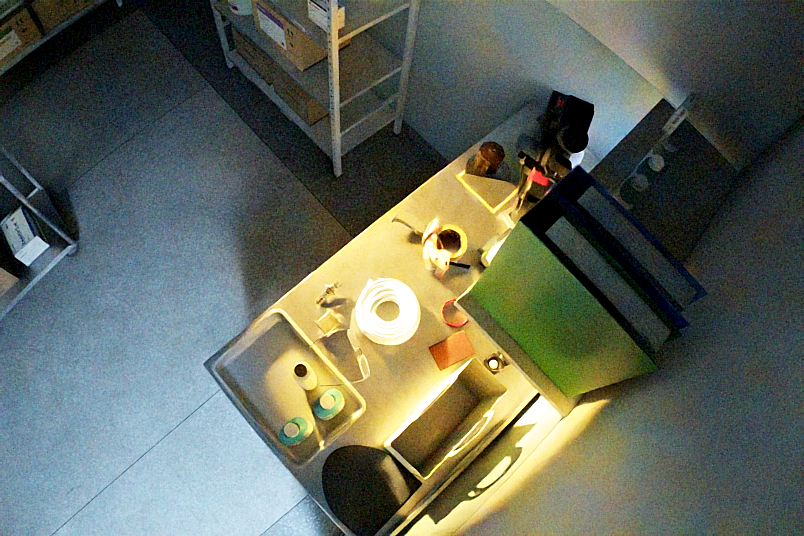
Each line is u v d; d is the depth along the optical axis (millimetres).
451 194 1471
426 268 1368
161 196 2336
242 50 2458
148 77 2618
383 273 1358
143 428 1919
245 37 2320
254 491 1883
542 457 787
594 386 767
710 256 864
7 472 1731
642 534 357
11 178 2291
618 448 560
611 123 1478
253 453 1942
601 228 680
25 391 1891
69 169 2345
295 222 2350
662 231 1044
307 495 1903
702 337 603
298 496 1896
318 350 1219
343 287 1333
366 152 2534
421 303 1337
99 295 2114
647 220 1050
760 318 478
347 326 1294
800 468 245
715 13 947
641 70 1251
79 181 2324
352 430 1196
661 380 619
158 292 2154
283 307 1296
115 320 2080
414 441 1200
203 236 2279
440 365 1267
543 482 679
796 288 441
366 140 2562
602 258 654
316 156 2498
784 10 791
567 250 653
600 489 505
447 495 1094
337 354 1264
